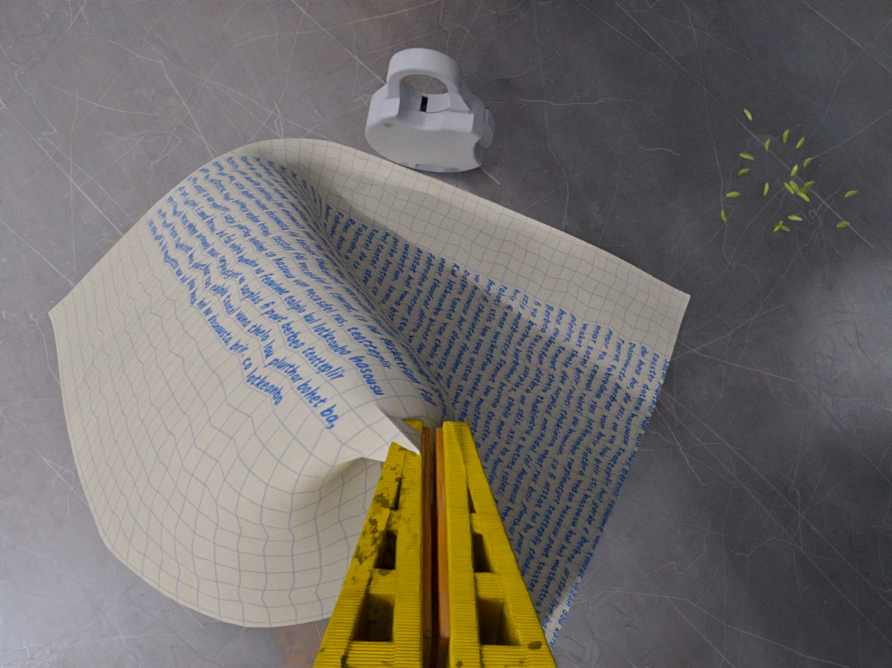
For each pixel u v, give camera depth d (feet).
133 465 0.503
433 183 0.950
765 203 0.981
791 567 0.910
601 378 0.912
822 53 1.020
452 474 0.332
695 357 0.942
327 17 0.981
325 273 0.549
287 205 0.690
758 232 0.974
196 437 0.451
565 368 0.916
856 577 0.913
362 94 0.968
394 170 0.951
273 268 0.546
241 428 0.423
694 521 0.910
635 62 1.000
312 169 0.929
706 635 0.891
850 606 0.907
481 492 0.323
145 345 0.587
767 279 0.965
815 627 0.900
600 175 0.972
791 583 0.907
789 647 0.895
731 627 0.894
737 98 1.001
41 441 0.875
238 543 0.426
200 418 0.457
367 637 0.287
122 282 0.737
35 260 0.907
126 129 0.940
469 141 0.852
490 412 0.911
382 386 0.390
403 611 0.265
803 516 0.920
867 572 0.915
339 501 0.422
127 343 0.625
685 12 1.016
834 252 0.976
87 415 0.622
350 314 0.477
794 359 0.950
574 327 0.920
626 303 0.928
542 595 0.881
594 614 0.886
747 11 1.022
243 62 0.964
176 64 0.958
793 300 0.963
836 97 1.011
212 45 0.965
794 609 0.902
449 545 0.295
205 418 0.454
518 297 0.931
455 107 0.823
